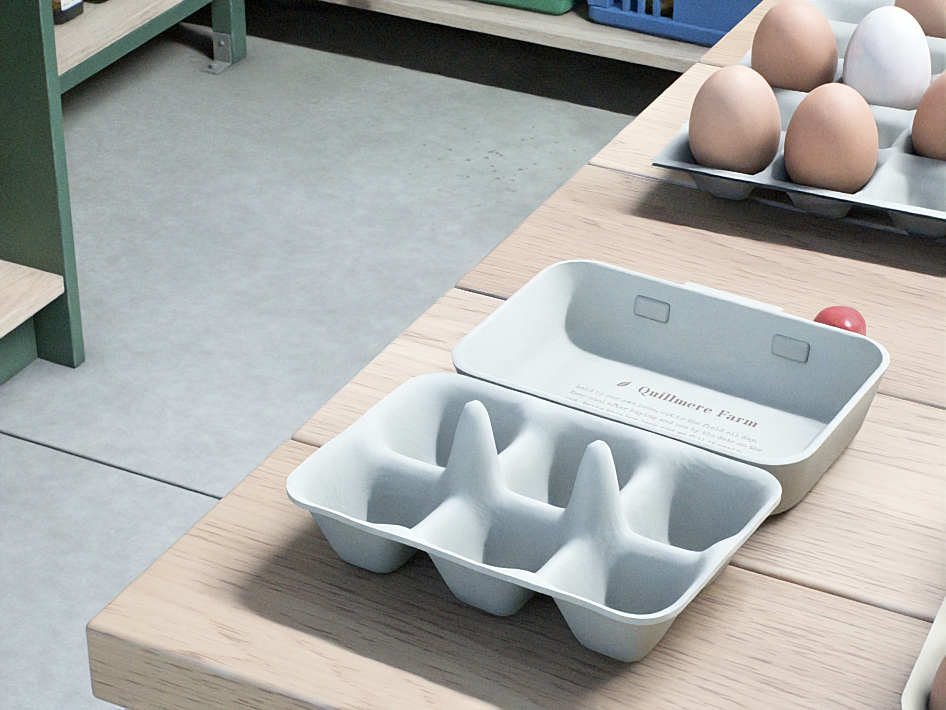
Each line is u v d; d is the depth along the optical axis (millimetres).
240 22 3276
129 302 2702
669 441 866
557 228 1087
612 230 1085
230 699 809
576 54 3320
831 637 820
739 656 811
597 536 823
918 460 918
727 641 818
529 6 3146
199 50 3333
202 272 2764
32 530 2306
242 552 864
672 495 863
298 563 858
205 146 3060
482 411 838
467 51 3330
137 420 2482
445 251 2809
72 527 2311
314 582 848
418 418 902
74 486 2373
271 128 3108
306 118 3135
